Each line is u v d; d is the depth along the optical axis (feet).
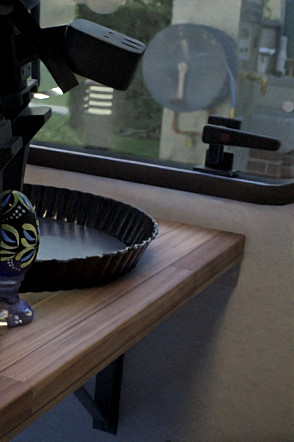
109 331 1.769
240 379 2.863
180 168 2.917
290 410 2.805
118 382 3.065
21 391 1.438
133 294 2.022
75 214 2.671
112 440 3.141
